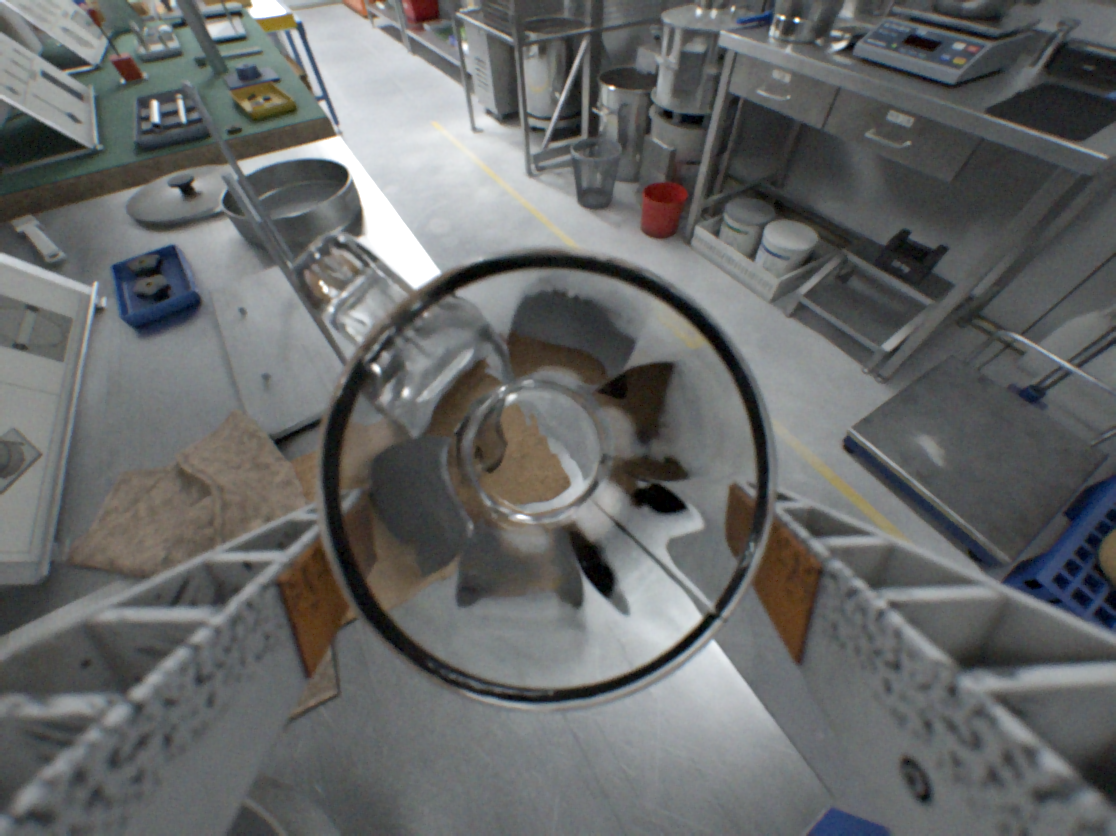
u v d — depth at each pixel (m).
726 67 1.485
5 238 0.681
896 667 0.050
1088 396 1.374
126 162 0.794
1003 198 1.477
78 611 0.341
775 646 1.037
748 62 1.417
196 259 0.633
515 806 0.270
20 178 0.766
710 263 1.960
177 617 0.054
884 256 1.507
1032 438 1.263
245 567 0.067
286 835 0.197
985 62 1.075
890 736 0.051
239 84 1.023
